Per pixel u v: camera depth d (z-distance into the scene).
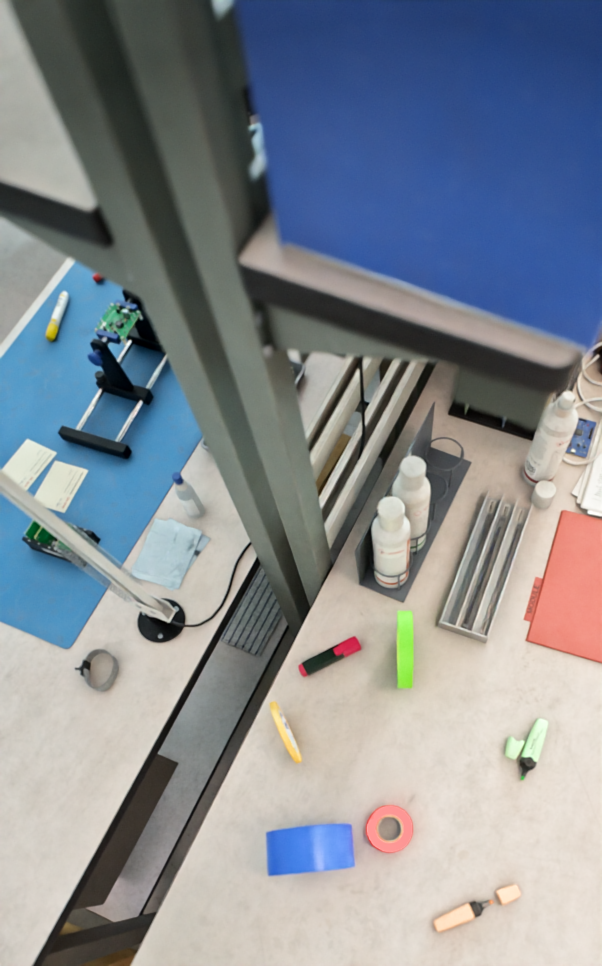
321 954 0.866
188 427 1.135
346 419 1.075
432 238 0.411
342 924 0.878
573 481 1.105
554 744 0.959
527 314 0.431
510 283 0.416
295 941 0.871
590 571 1.045
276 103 0.378
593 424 1.139
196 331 0.586
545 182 0.351
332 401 1.084
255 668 1.642
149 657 1.000
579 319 0.418
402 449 1.124
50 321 1.190
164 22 0.343
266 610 1.689
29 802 0.929
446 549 1.062
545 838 0.915
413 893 0.891
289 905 0.886
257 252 0.470
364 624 1.019
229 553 1.058
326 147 0.388
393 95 0.346
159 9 0.338
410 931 0.876
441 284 0.440
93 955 1.166
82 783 0.938
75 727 0.964
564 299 0.409
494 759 0.951
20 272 2.329
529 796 0.934
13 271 2.330
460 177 0.369
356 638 0.993
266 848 0.825
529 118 0.328
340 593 1.036
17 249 2.364
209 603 1.030
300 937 0.873
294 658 1.000
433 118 0.347
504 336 0.446
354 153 0.384
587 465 1.109
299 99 0.370
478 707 0.976
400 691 0.984
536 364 0.441
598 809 0.929
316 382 1.170
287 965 0.862
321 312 0.477
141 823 1.416
